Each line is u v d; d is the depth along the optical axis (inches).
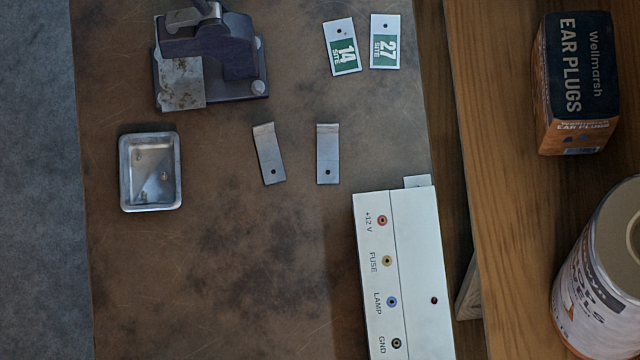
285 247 99.90
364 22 103.12
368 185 100.75
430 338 96.12
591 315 62.35
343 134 101.49
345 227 100.16
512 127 70.77
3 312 135.53
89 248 99.96
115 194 100.71
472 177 70.28
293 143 101.38
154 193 100.59
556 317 67.51
